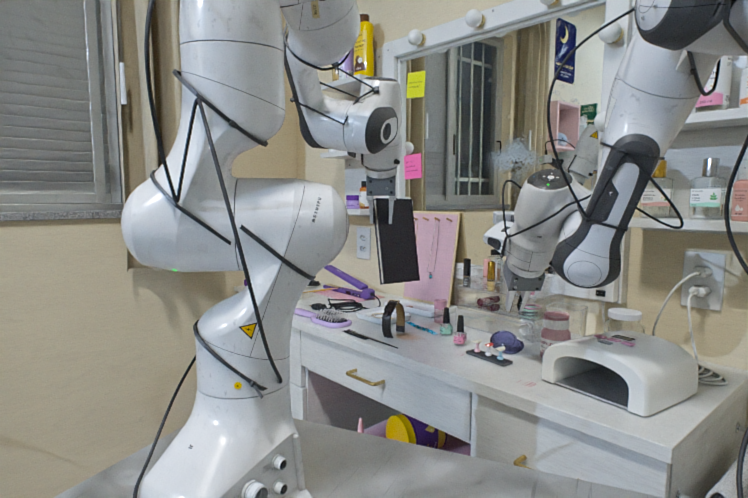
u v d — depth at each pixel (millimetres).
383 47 1636
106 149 1774
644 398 776
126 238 542
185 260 549
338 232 572
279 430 585
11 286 1526
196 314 1921
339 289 1769
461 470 672
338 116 930
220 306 582
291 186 566
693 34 508
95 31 1695
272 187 561
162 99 1697
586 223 735
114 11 1563
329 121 937
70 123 1672
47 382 1611
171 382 1878
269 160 2073
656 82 634
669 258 1093
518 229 883
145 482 536
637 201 694
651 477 722
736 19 488
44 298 1586
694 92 638
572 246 761
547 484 640
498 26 1317
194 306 1913
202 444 545
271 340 571
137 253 544
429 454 714
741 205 904
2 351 1525
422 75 1556
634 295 1153
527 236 873
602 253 742
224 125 516
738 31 501
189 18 504
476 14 1307
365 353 1175
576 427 791
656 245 1111
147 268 1786
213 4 493
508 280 967
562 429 822
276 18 532
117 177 1799
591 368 981
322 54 759
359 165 1833
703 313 1052
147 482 534
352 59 1738
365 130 912
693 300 1058
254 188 557
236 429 555
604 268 752
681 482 750
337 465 684
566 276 785
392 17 1669
